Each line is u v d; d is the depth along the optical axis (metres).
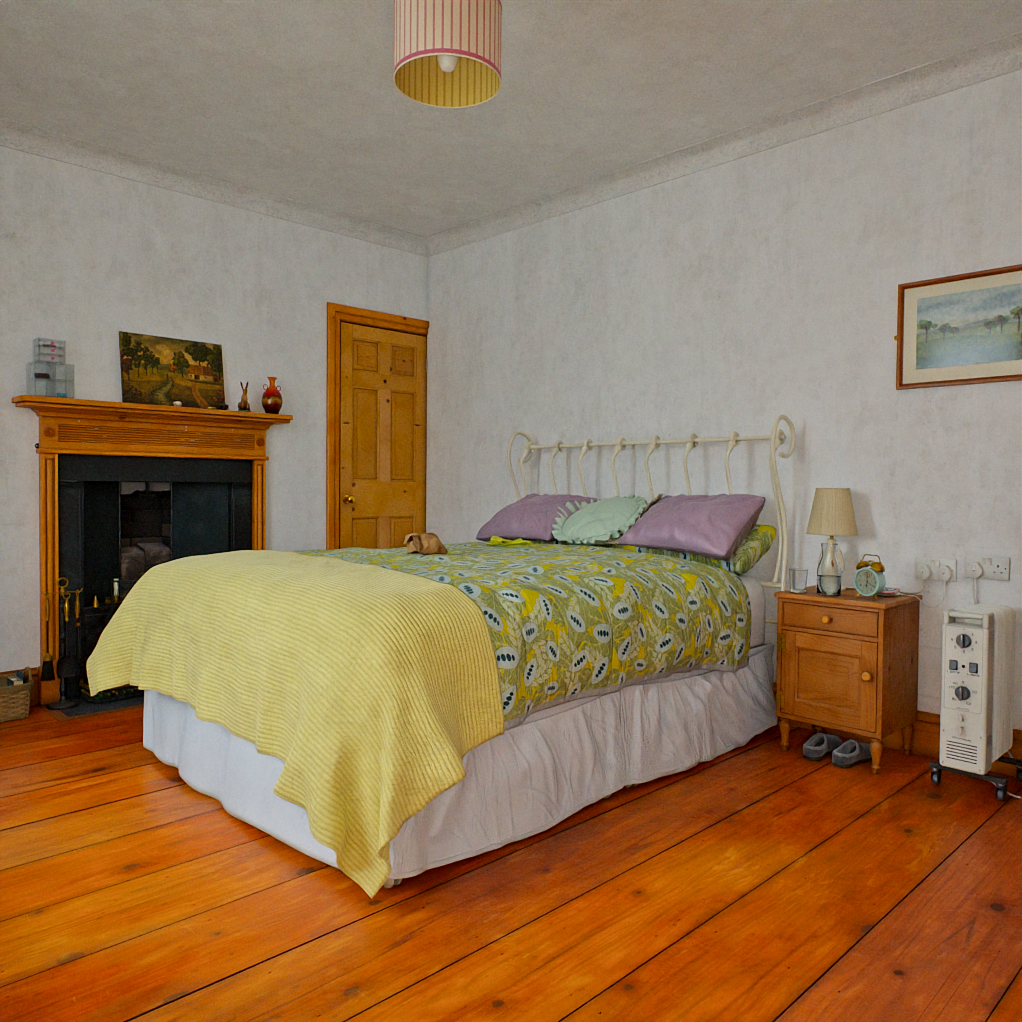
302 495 4.669
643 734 2.706
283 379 4.567
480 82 2.372
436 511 5.232
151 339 4.043
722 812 2.537
